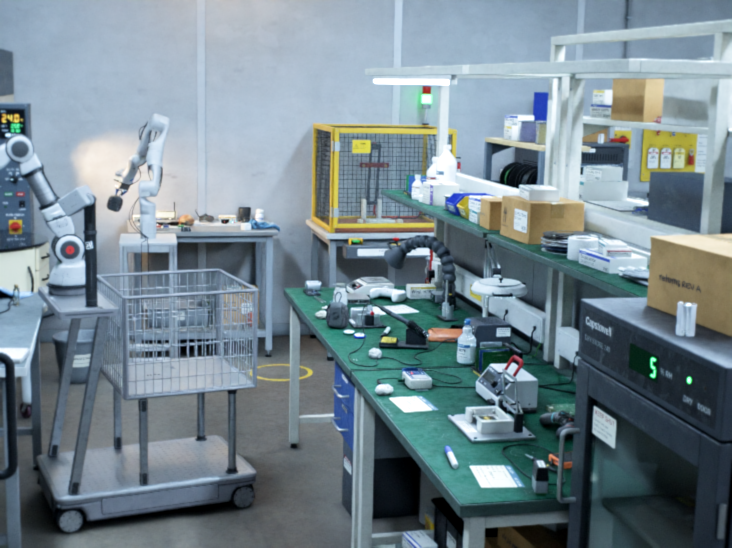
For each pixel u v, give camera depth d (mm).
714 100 3010
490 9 7494
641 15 7740
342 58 7328
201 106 7176
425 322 4466
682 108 3317
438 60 7474
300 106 7321
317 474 4886
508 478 2704
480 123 7615
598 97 3988
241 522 4334
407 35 7398
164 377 4462
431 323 4449
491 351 3688
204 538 4175
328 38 7285
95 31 6955
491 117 7625
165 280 7319
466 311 4713
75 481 4159
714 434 1884
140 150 6540
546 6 7577
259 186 7351
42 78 6933
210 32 7112
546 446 2954
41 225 7083
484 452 2894
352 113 7406
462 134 7600
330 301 4777
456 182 5091
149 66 7064
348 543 4160
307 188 7425
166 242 6193
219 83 7179
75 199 3987
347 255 6640
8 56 6532
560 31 7629
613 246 3006
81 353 6201
